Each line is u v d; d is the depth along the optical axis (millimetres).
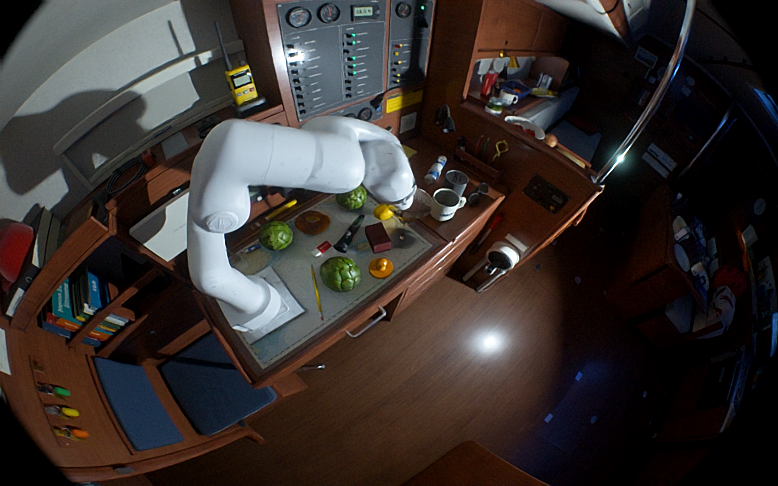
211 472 654
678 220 932
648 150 1621
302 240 739
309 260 700
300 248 723
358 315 585
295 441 908
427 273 844
